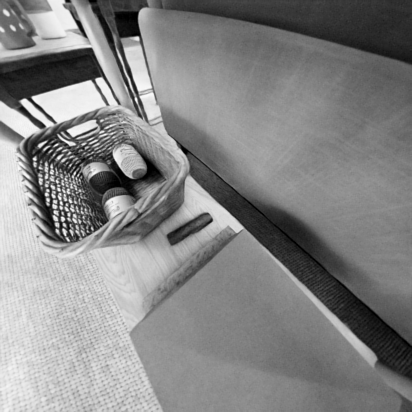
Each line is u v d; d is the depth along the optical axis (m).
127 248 0.289
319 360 0.132
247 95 0.205
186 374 0.124
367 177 0.150
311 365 0.130
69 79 0.308
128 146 0.351
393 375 0.181
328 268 0.305
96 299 0.372
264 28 0.150
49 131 0.245
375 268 0.208
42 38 0.312
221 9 0.183
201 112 0.315
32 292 0.367
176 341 0.137
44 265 0.406
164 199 0.217
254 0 0.150
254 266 0.181
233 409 0.113
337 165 0.168
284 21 0.145
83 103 0.953
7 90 0.250
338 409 0.113
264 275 0.175
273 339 0.141
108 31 0.355
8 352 0.297
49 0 1.106
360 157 0.144
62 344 0.316
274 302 0.160
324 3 0.116
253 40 0.157
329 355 0.135
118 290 0.248
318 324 0.149
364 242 0.199
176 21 0.215
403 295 0.196
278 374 0.126
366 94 0.116
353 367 0.129
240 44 0.167
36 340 0.314
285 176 0.247
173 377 0.122
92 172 0.291
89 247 0.142
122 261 0.275
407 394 0.162
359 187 0.163
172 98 0.371
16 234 0.448
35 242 0.440
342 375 0.126
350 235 0.212
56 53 0.257
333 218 0.220
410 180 0.123
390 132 0.116
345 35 0.121
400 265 0.175
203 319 0.148
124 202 0.263
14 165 0.614
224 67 0.202
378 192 0.150
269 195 0.315
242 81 0.196
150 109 0.934
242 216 0.538
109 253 0.281
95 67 0.327
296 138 0.189
